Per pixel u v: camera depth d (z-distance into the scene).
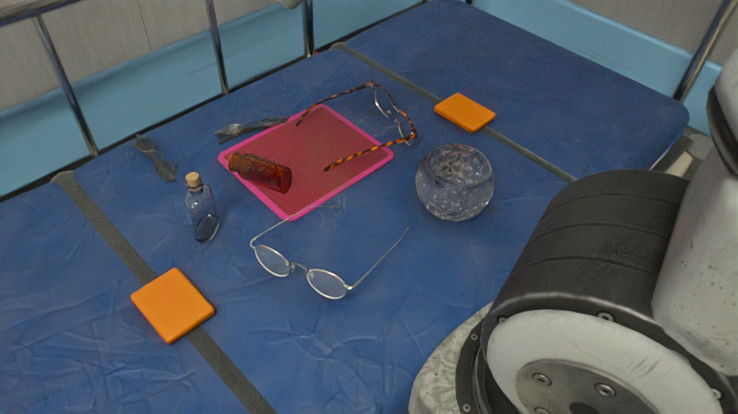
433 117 0.852
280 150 0.777
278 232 0.677
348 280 0.631
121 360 0.553
